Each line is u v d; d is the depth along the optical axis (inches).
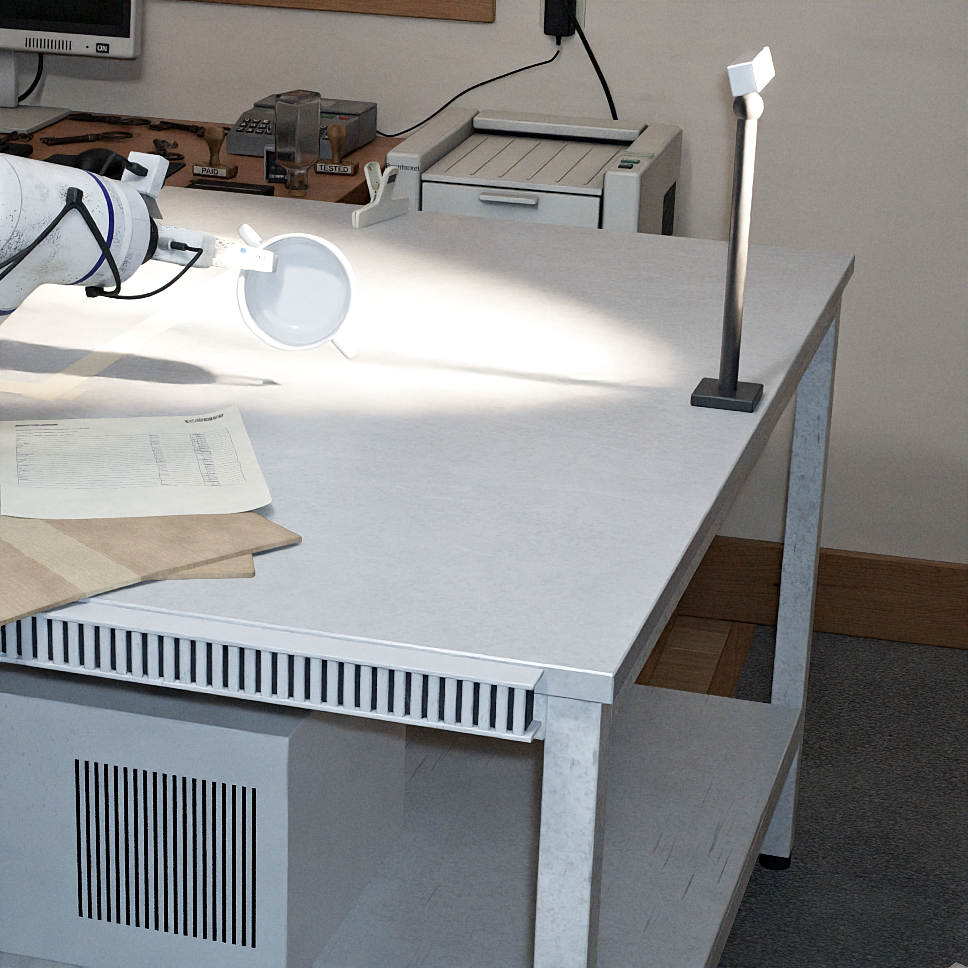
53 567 71.54
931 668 146.95
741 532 151.40
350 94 148.19
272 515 77.29
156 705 90.20
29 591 69.97
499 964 95.05
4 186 75.84
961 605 148.78
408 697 67.20
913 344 145.00
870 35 139.76
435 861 102.79
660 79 143.44
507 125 140.83
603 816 69.82
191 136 145.48
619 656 67.66
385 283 104.95
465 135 140.14
